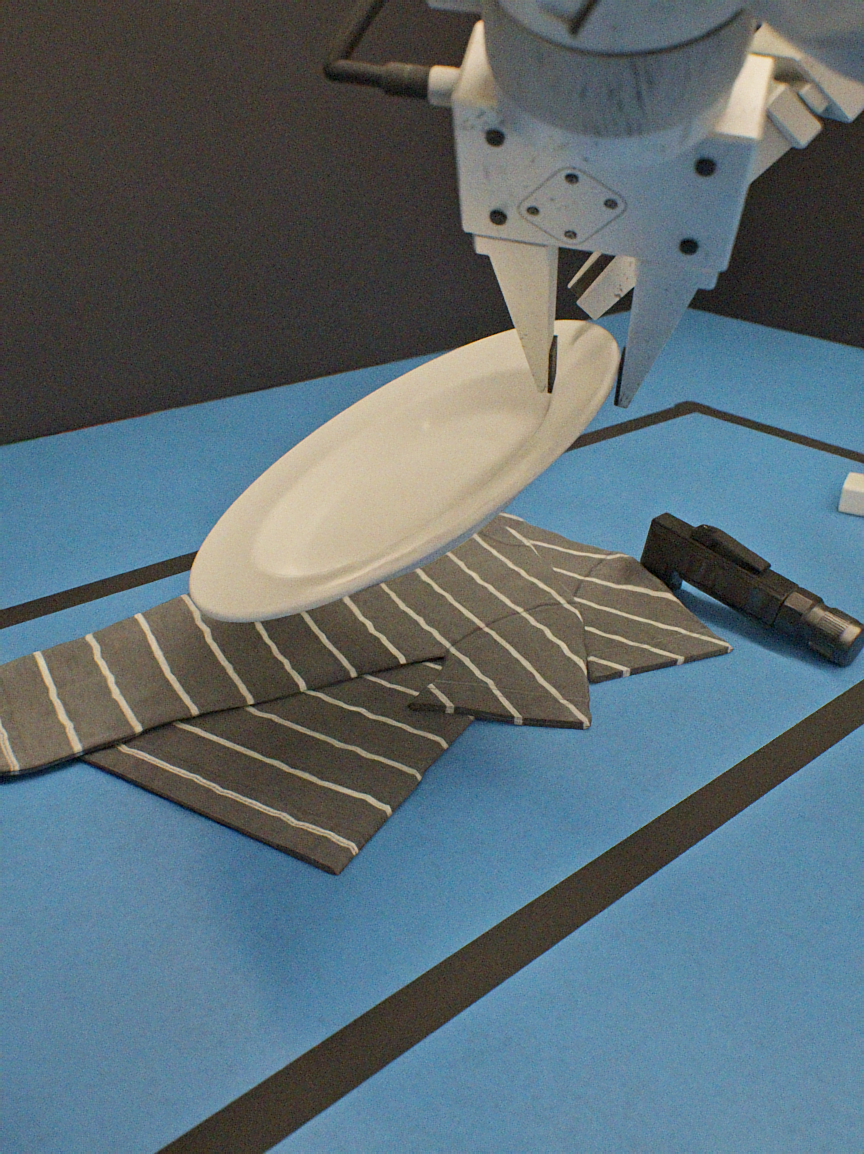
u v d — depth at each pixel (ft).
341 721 1.939
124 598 2.356
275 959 1.469
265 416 3.440
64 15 2.861
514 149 1.130
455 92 1.096
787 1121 1.271
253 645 2.118
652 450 3.254
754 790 1.818
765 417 3.555
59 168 2.990
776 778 1.849
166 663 2.058
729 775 1.853
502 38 0.962
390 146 3.681
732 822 1.745
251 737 1.889
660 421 3.491
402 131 3.692
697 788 1.820
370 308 3.866
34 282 3.053
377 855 1.656
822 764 1.888
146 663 2.053
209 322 3.461
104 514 2.744
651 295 1.334
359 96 3.534
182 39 3.089
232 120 3.274
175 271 3.323
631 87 0.935
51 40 2.862
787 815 1.764
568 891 1.596
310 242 3.605
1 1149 1.215
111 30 2.953
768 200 4.475
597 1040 1.365
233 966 1.456
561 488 2.972
